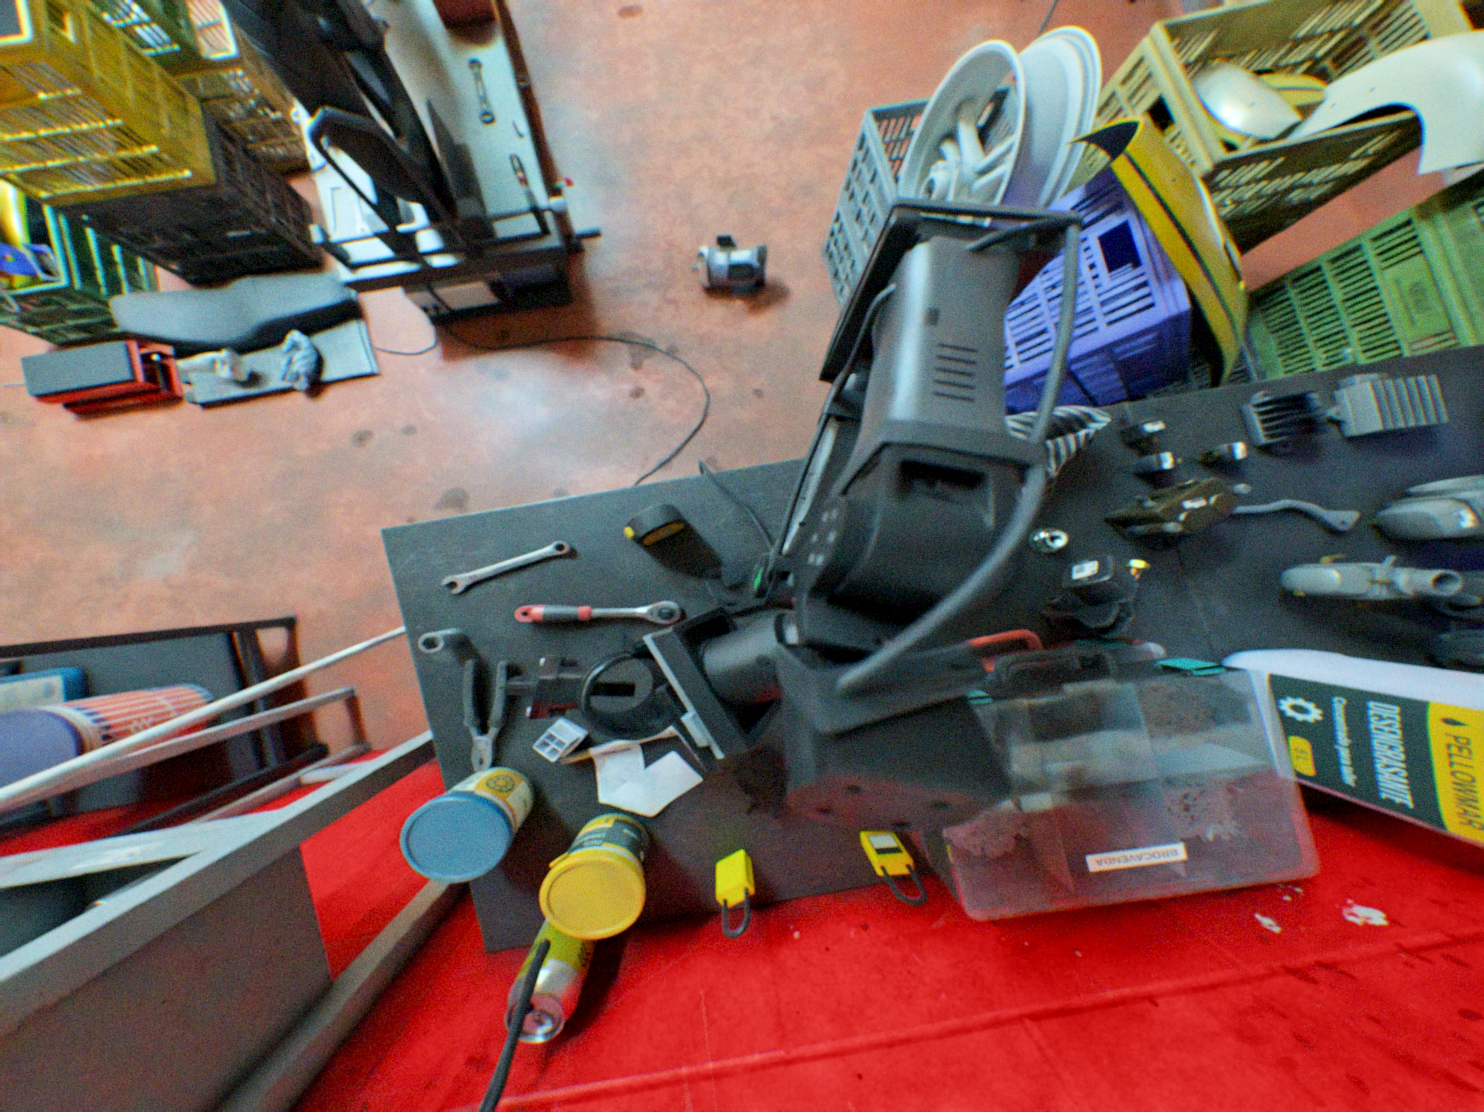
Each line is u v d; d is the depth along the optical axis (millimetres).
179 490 1341
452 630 453
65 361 1245
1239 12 744
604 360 1362
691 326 1368
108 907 284
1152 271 571
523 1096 311
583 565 467
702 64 1416
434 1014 388
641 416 1353
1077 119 727
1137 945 344
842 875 449
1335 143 747
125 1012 284
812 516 305
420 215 1088
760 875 449
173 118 1021
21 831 1100
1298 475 472
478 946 459
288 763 1185
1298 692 394
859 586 134
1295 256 1379
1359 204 1389
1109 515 459
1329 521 459
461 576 461
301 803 413
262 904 371
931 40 1420
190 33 1073
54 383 1242
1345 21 807
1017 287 203
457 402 1355
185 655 1155
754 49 1418
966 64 776
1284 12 762
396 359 1363
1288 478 472
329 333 1342
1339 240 1382
